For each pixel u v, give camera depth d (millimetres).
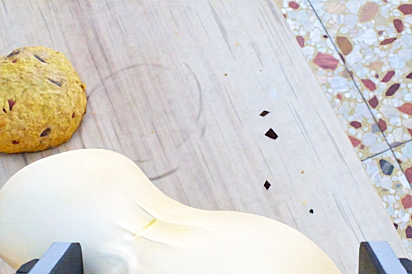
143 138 406
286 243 183
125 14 438
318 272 180
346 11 1479
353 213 380
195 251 177
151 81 419
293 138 399
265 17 429
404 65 1423
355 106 1397
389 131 1372
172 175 396
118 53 428
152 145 404
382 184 1334
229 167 395
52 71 398
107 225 193
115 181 202
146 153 402
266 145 398
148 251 184
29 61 400
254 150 398
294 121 402
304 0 1497
